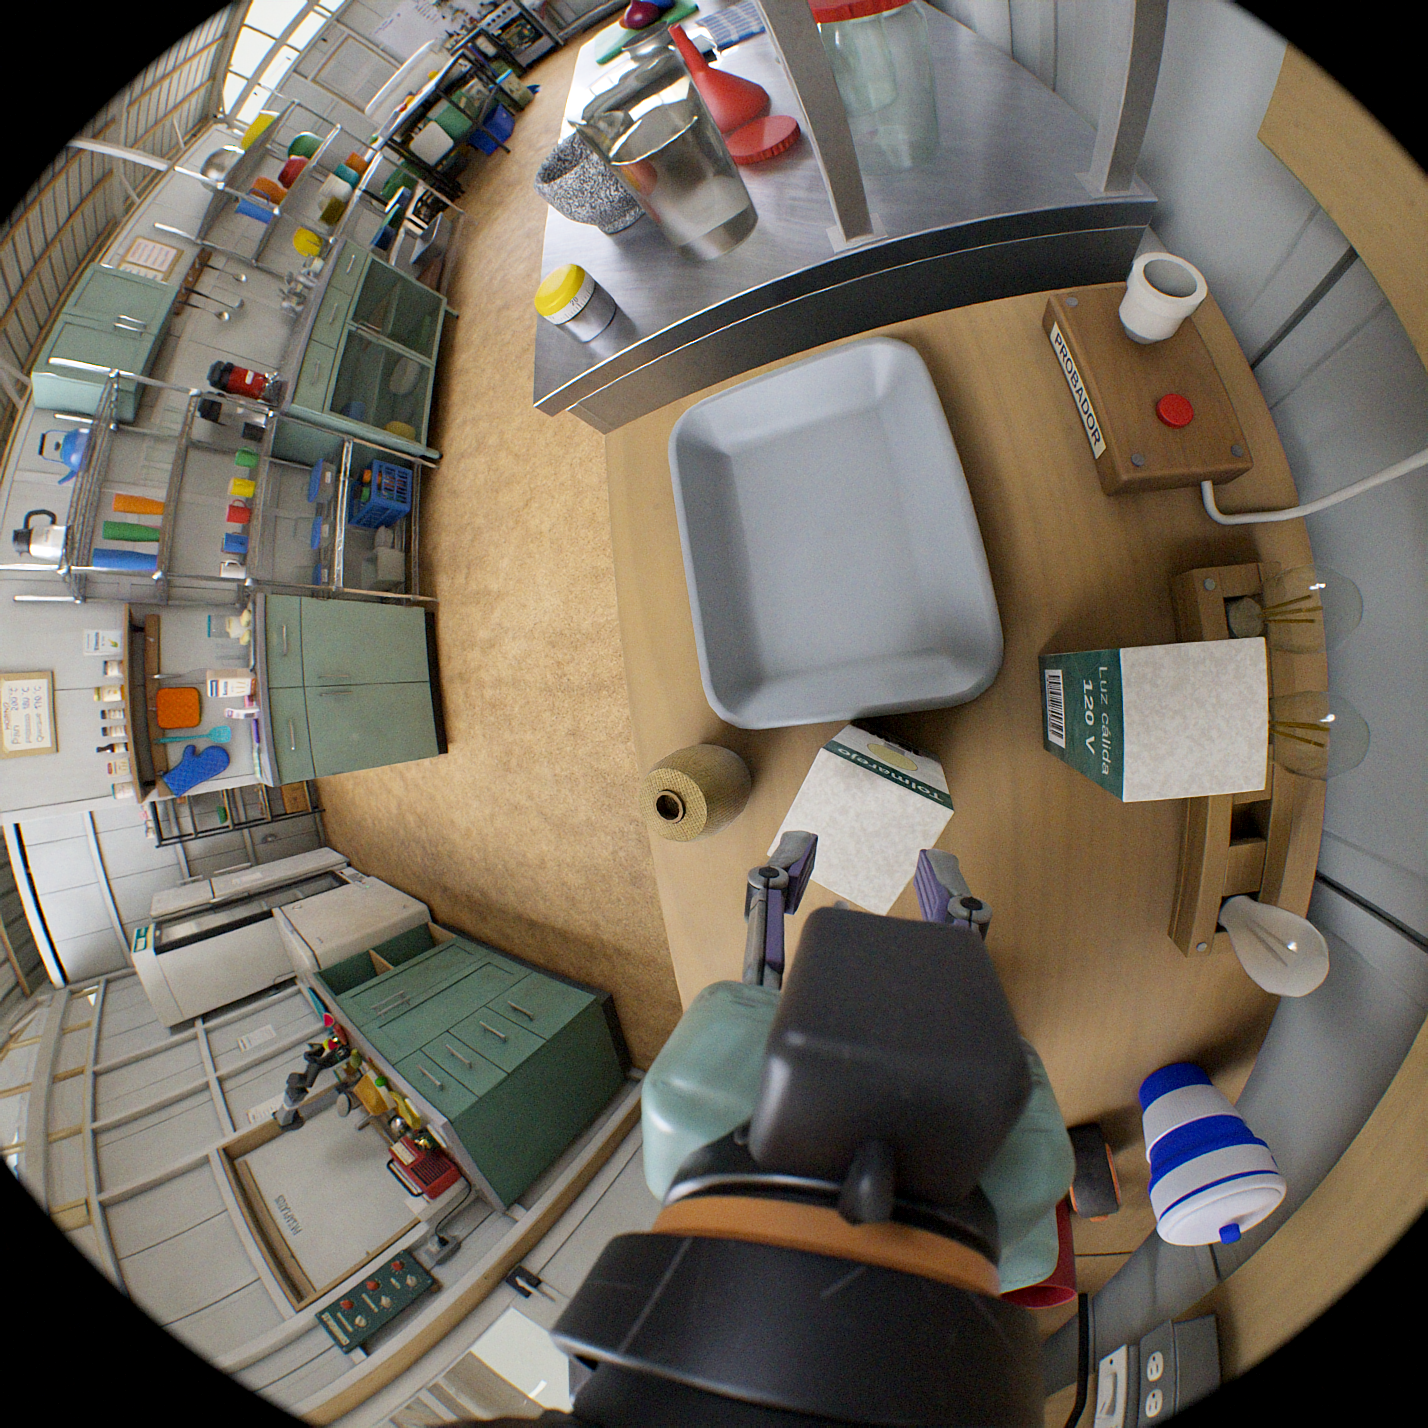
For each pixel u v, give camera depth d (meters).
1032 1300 0.124
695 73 0.197
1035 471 0.214
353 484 1.786
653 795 0.257
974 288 0.257
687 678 0.327
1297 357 0.123
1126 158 0.107
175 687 1.065
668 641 0.332
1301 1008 0.148
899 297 0.276
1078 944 0.214
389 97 1.231
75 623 0.697
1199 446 0.148
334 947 1.694
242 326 1.108
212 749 1.183
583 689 1.542
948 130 0.175
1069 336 0.171
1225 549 0.167
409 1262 0.527
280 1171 0.711
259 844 2.866
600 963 1.638
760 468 0.287
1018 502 0.221
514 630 1.703
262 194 0.762
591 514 1.484
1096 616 0.207
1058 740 0.196
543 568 1.607
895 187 0.206
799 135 0.227
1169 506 0.180
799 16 0.065
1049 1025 0.220
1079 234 0.180
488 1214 0.826
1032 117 0.142
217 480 1.198
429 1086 0.963
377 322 1.603
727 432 0.285
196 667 1.171
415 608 1.848
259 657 1.177
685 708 0.329
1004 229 0.191
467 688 1.890
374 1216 0.694
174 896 1.802
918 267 0.241
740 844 0.316
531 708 1.680
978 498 0.231
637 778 1.458
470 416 1.844
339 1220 0.617
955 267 0.237
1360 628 0.138
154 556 0.848
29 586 0.503
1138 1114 0.181
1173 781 0.115
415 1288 0.440
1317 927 0.158
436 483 1.990
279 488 1.481
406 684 1.782
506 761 1.784
